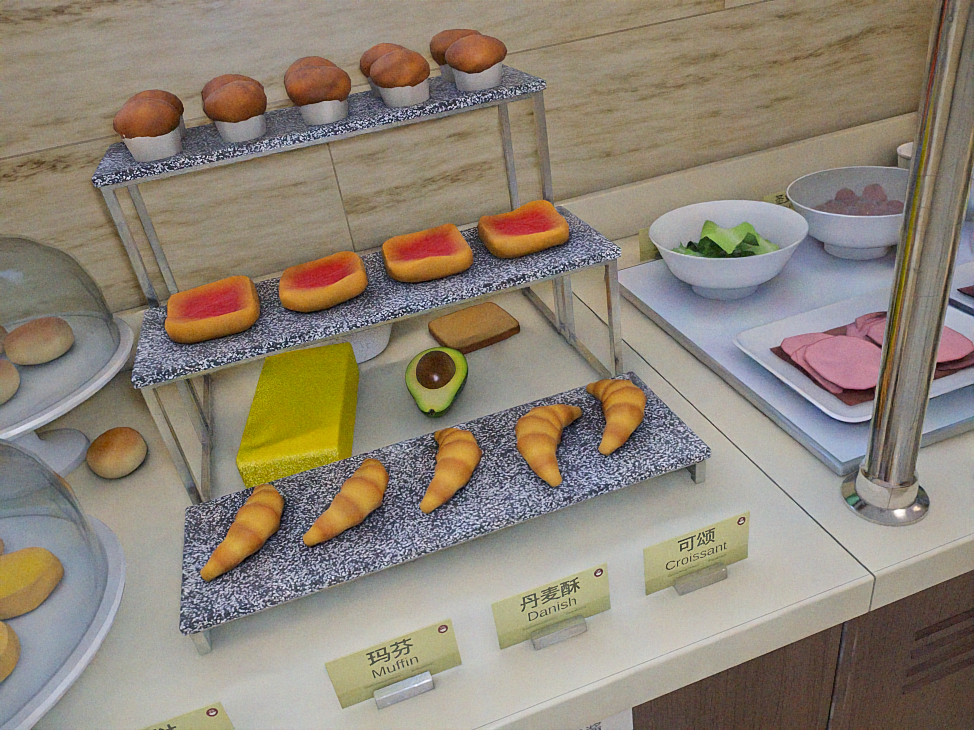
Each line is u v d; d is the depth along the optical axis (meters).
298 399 0.794
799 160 1.214
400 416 0.840
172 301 0.708
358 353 0.938
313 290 0.686
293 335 0.660
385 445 0.797
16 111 0.871
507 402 0.834
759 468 0.687
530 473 0.663
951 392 0.720
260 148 0.730
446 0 0.960
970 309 0.814
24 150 0.892
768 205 0.976
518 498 0.637
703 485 0.676
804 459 0.687
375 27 0.949
